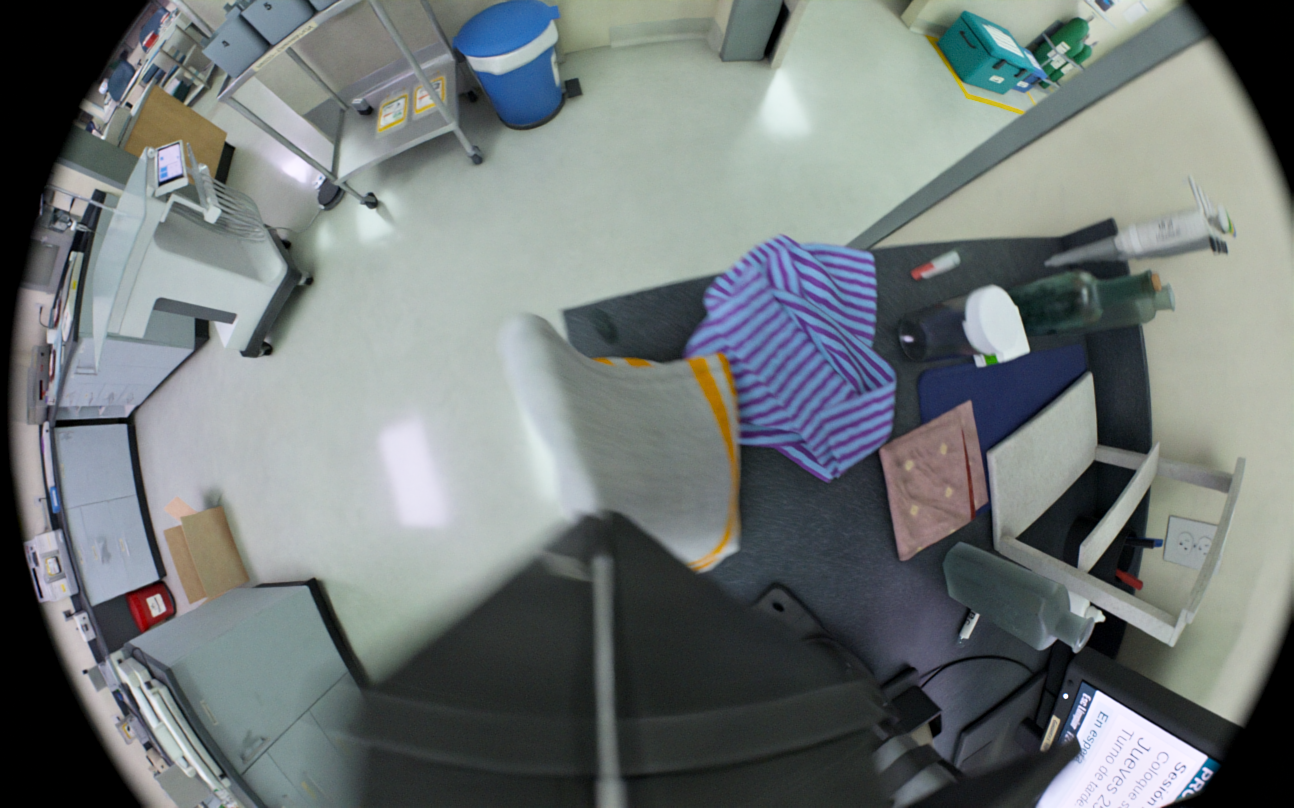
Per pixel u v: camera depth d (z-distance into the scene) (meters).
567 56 1.171
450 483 1.172
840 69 1.247
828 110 1.243
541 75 0.934
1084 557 0.212
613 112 1.189
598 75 1.182
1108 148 0.209
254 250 0.881
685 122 1.207
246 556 1.092
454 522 1.174
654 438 0.182
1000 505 0.321
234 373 1.084
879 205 1.259
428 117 0.896
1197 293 0.148
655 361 0.313
